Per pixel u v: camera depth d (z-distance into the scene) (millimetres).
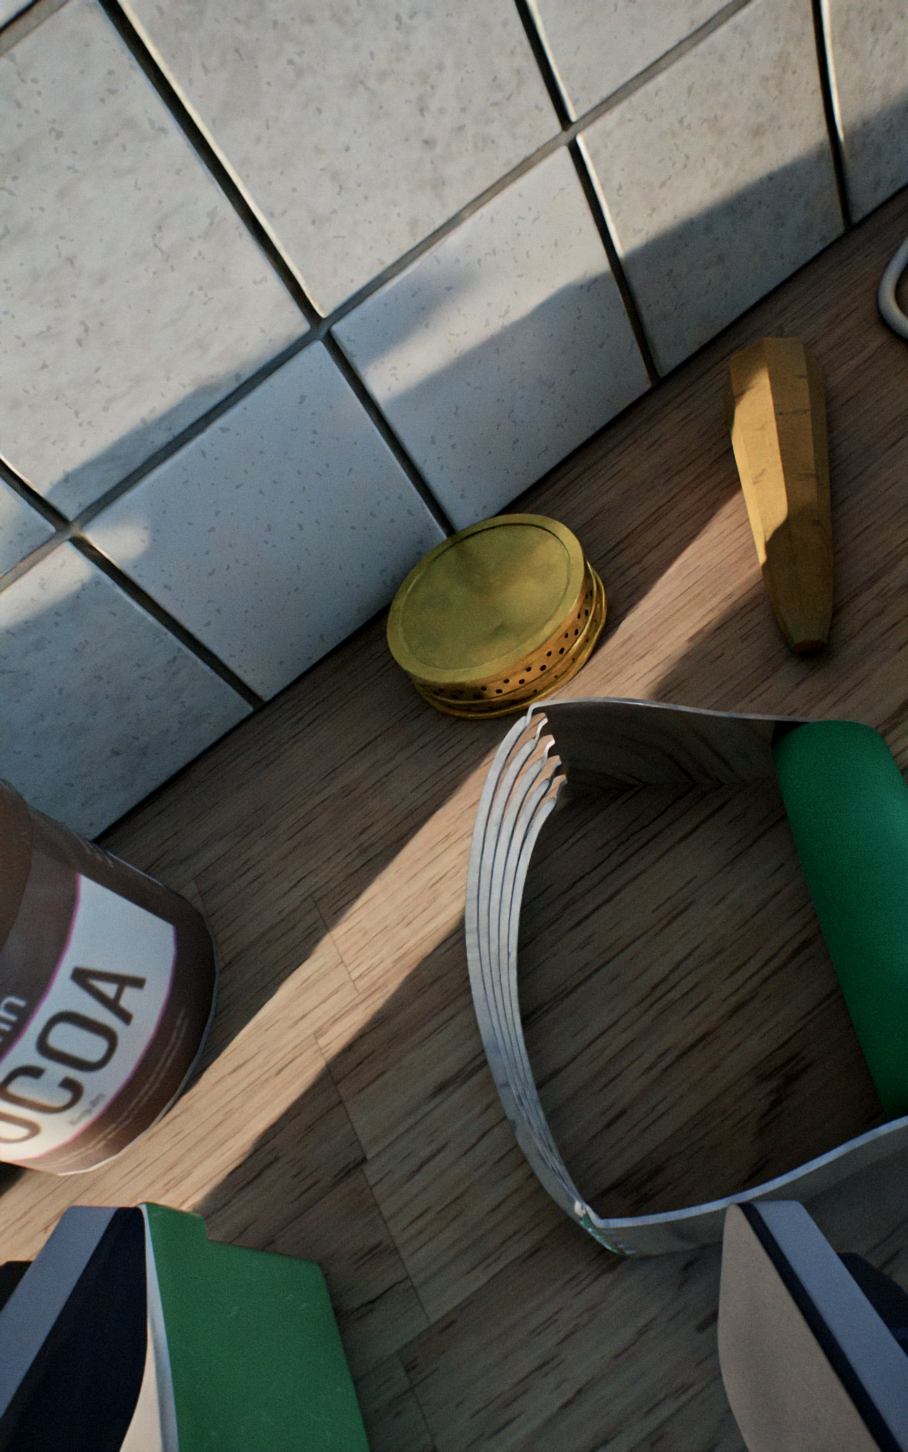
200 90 233
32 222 233
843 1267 80
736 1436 169
